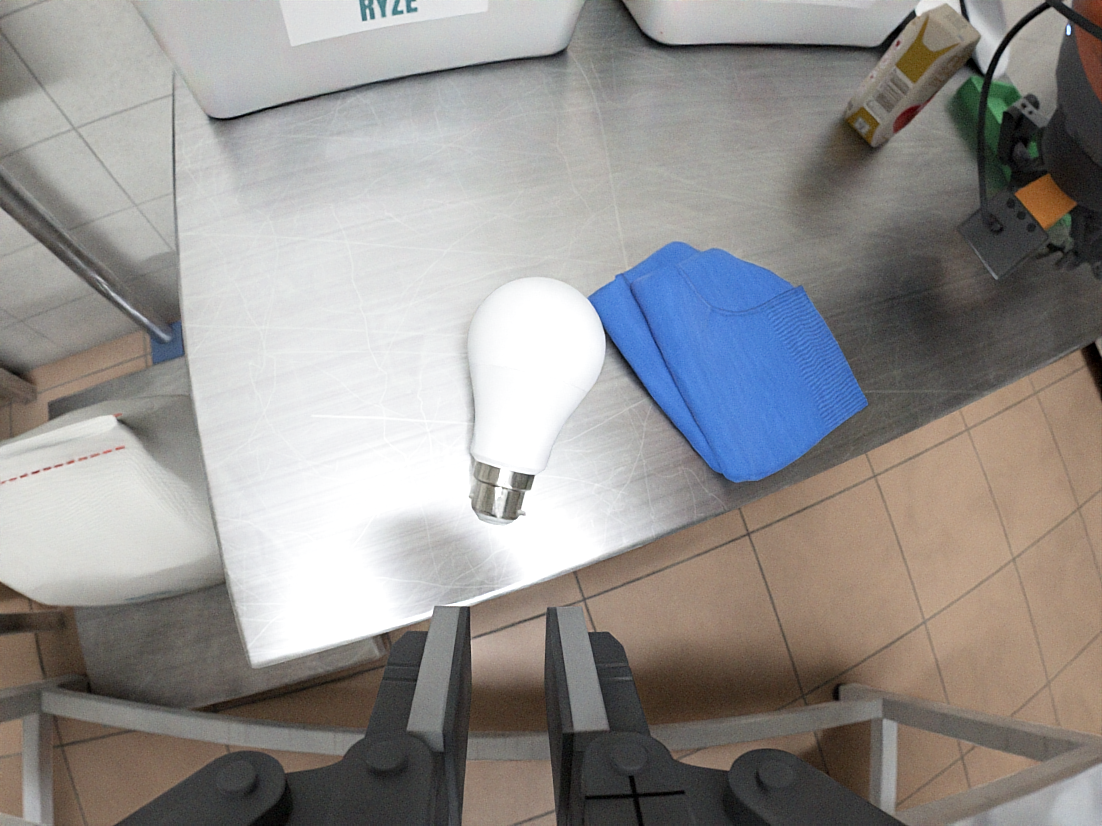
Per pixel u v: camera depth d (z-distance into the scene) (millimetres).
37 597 451
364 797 57
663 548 886
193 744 697
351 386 260
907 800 815
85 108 445
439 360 270
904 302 324
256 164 286
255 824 52
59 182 509
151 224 646
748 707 832
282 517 239
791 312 295
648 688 822
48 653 689
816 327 296
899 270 331
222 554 231
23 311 666
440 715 74
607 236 302
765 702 838
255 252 271
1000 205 275
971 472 1015
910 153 368
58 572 430
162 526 451
